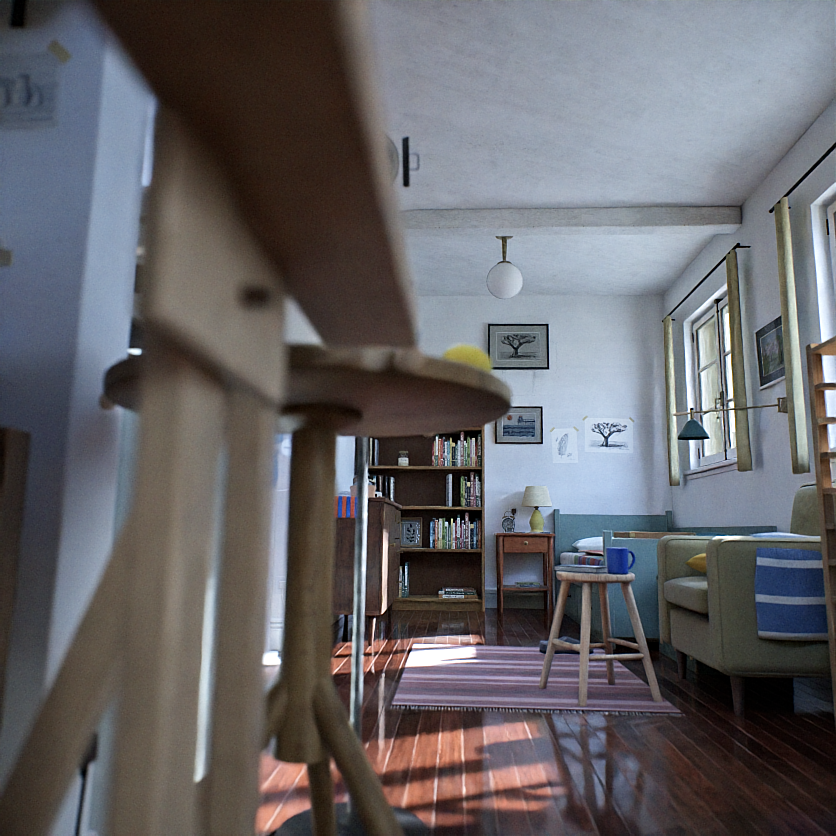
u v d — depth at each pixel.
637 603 3.829
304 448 1.001
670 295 5.973
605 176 4.151
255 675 0.560
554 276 5.776
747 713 2.461
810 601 2.405
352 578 3.825
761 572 2.433
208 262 0.334
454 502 5.957
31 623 0.935
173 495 0.346
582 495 5.939
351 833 1.363
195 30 0.258
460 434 5.900
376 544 3.848
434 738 2.109
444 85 3.327
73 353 0.994
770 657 2.397
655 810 1.582
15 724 0.915
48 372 0.991
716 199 4.415
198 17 0.251
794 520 2.971
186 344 0.318
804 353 3.664
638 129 3.665
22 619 0.937
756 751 2.027
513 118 3.583
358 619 1.472
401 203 4.529
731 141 3.764
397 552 4.727
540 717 2.368
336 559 3.846
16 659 0.929
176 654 0.339
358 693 1.449
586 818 1.532
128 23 0.255
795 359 3.546
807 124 3.599
